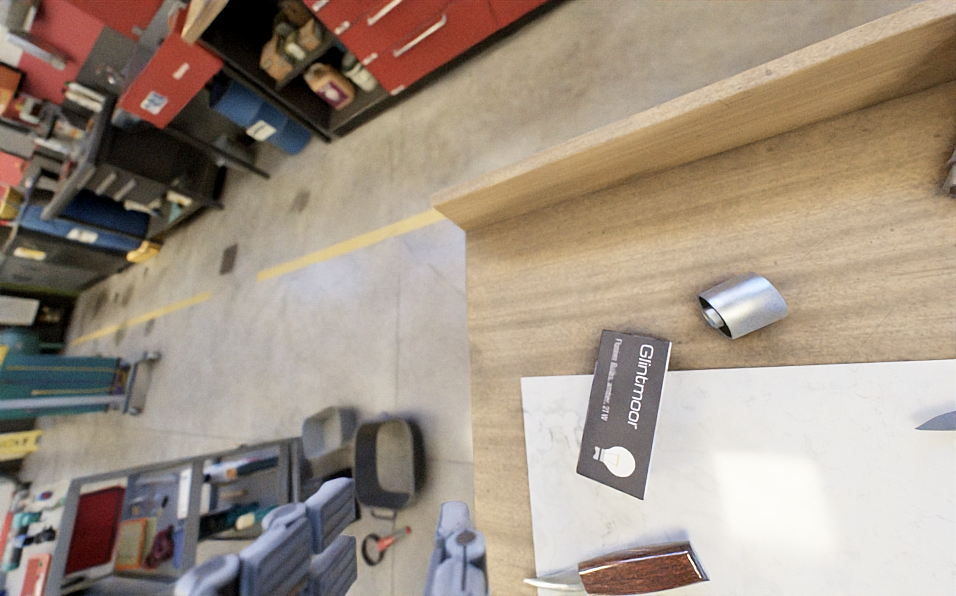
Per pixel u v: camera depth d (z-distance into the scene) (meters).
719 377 0.272
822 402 0.238
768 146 0.291
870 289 0.240
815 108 0.260
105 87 2.472
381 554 1.376
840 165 0.263
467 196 0.364
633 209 0.340
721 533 0.251
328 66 1.962
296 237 2.314
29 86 2.438
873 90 0.246
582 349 0.336
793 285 0.263
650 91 1.221
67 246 3.650
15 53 2.200
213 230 3.135
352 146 2.192
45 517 1.127
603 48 1.364
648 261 0.322
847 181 0.259
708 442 0.266
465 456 1.290
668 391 0.288
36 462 4.697
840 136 0.267
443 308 1.504
